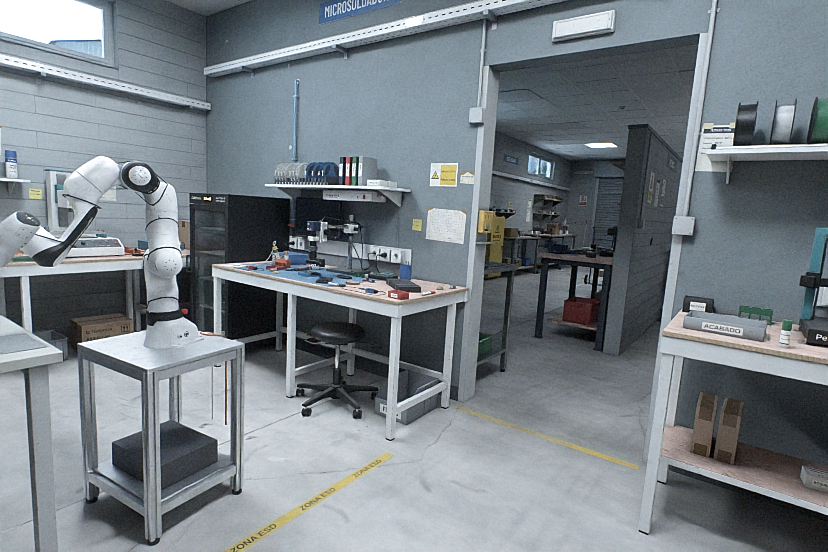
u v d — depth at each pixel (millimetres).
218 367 3511
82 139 3802
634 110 7211
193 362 1729
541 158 11941
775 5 2008
